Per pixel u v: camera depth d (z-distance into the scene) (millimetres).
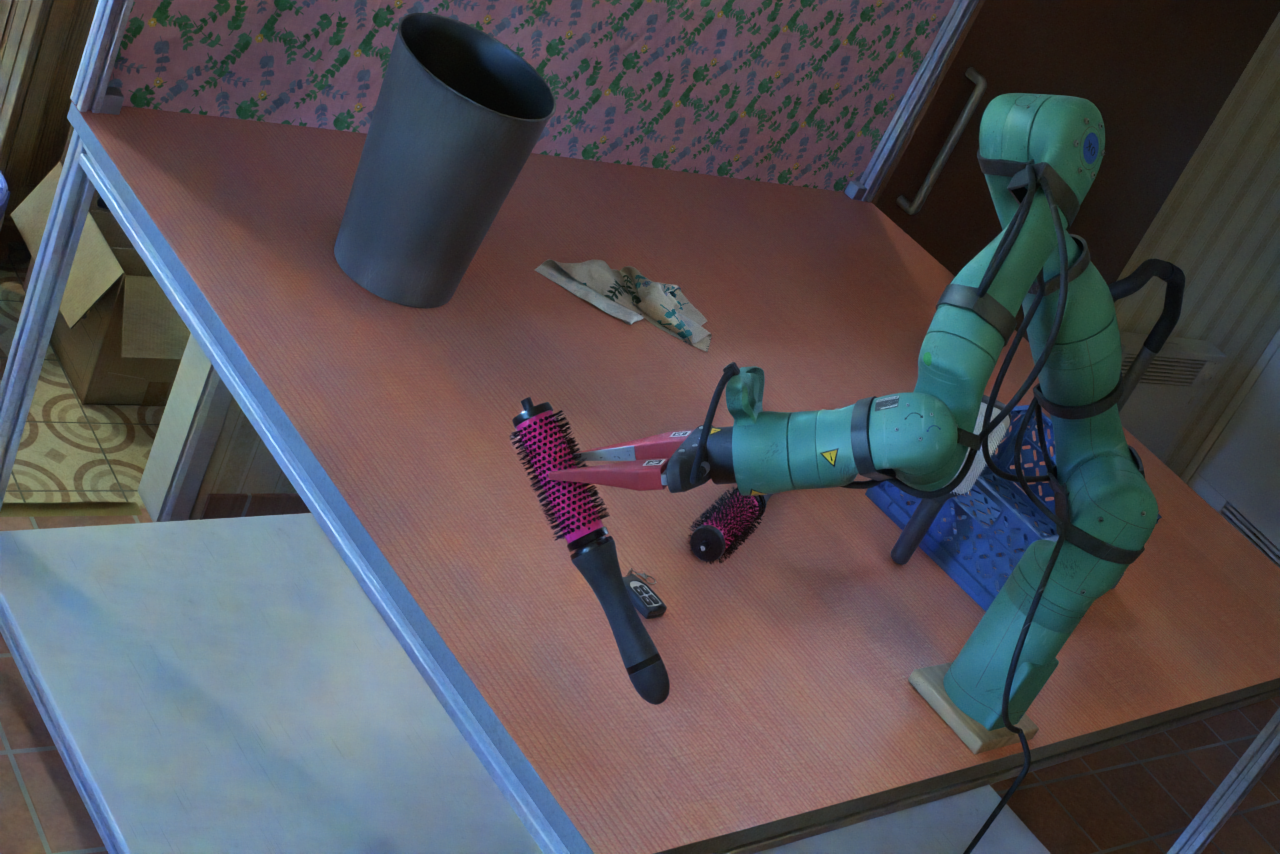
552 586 1812
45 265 2309
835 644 1969
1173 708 2210
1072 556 1826
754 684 1830
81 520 3018
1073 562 1829
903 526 2276
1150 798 3876
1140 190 4087
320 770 2444
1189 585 2555
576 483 1647
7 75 3367
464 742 2634
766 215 3045
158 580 2618
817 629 1978
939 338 1557
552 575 1828
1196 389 4784
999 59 3498
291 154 2385
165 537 2709
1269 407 5081
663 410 2254
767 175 3184
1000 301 1560
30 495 3009
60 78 3358
